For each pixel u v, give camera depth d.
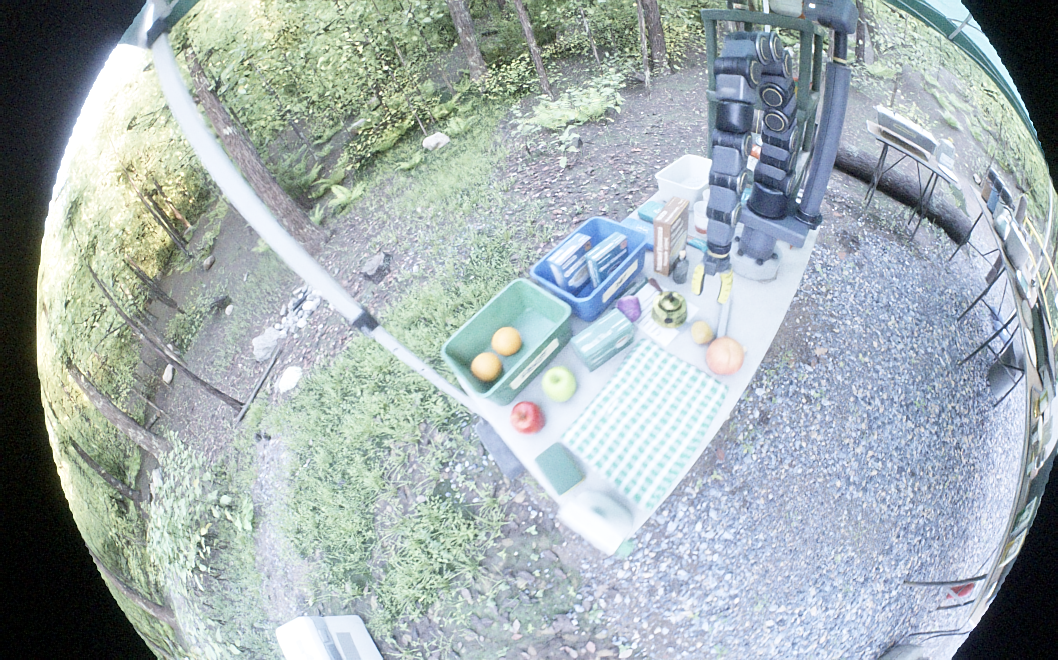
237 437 1.974
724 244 0.423
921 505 0.469
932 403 0.688
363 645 0.703
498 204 2.790
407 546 1.097
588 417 0.577
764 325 0.599
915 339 0.909
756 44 0.220
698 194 0.843
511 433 0.623
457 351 0.717
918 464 0.592
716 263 0.438
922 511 0.451
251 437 1.877
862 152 1.586
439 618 0.870
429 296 2.197
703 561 0.833
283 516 1.318
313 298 2.985
